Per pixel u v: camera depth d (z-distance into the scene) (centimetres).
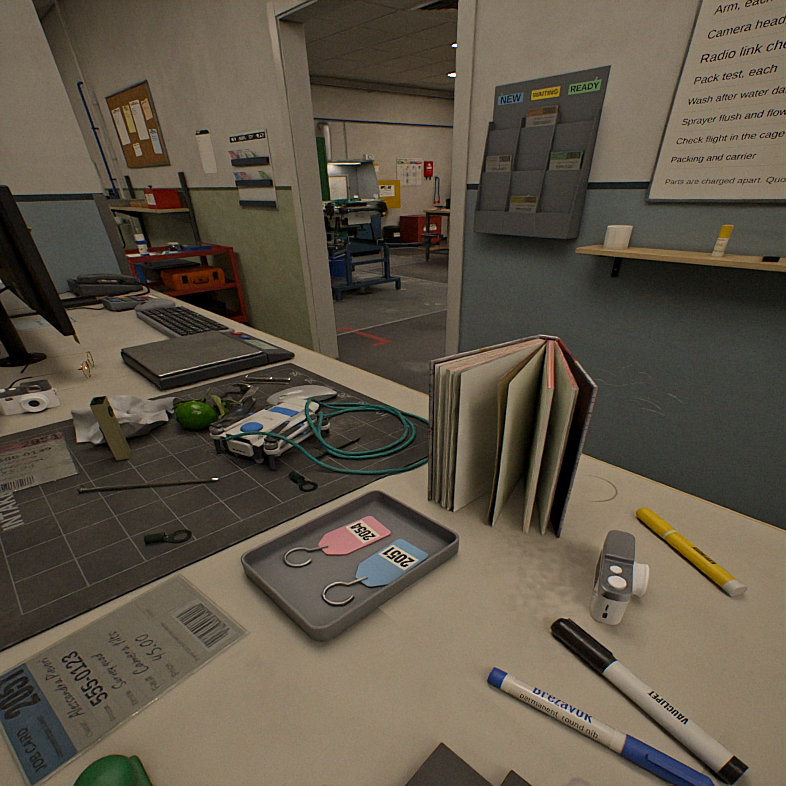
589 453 198.7
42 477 61.9
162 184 396.0
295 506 55.7
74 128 157.6
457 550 47.8
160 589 44.7
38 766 31.5
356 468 62.8
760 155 121.1
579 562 47.1
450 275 211.0
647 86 132.9
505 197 172.3
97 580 45.6
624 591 38.3
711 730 32.7
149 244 477.1
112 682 36.5
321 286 299.2
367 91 722.0
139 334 122.3
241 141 285.3
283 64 232.4
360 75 671.1
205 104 298.0
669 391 163.6
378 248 779.8
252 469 63.1
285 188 274.1
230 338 106.0
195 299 411.4
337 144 728.4
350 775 30.6
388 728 33.1
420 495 57.7
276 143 262.7
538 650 38.3
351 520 53.2
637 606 42.1
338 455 64.9
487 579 45.3
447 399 46.8
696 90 124.9
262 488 59.1
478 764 31.0
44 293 83.0
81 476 62.2
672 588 43.8
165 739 32.8
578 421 43.7
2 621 41.6
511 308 196.5
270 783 30.3
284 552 48.7
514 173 166.3
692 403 159.7
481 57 162.4
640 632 39.7
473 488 55.1
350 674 36.8
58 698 35.5
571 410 41.4
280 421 66.0
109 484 60.4
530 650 38.4
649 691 33.7
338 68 627.0
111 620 41.6
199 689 35.9
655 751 30.5
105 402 61.2
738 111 120.8
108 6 334.9
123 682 36.4
